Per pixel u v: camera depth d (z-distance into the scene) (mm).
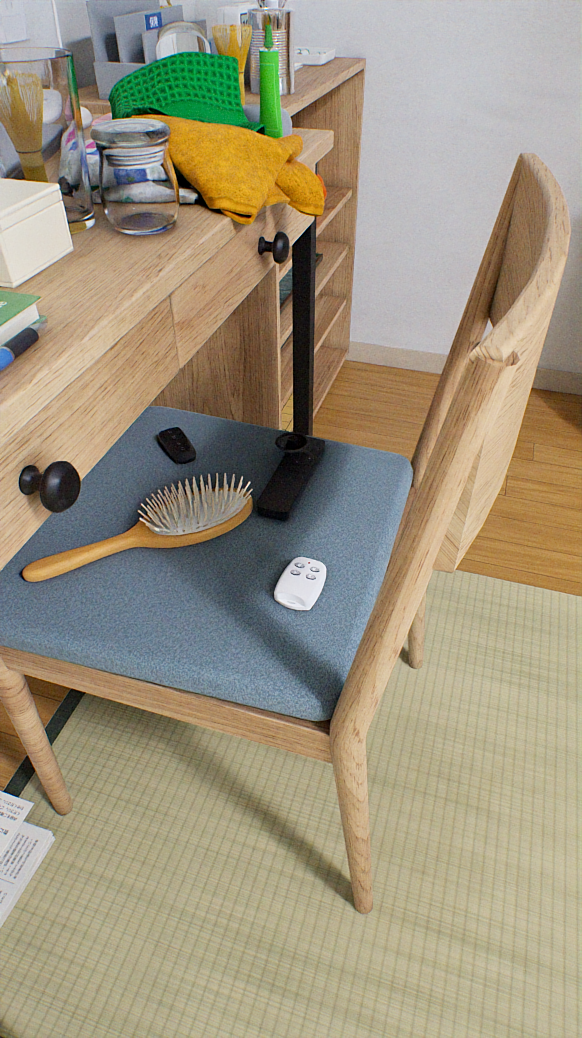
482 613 1195
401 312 1764
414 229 1616
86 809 928
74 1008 757
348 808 648
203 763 980
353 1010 756
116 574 676
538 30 1303
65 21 1077
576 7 1264
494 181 1497
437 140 1478
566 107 1369
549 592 1233
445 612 1197
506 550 1317
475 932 815
